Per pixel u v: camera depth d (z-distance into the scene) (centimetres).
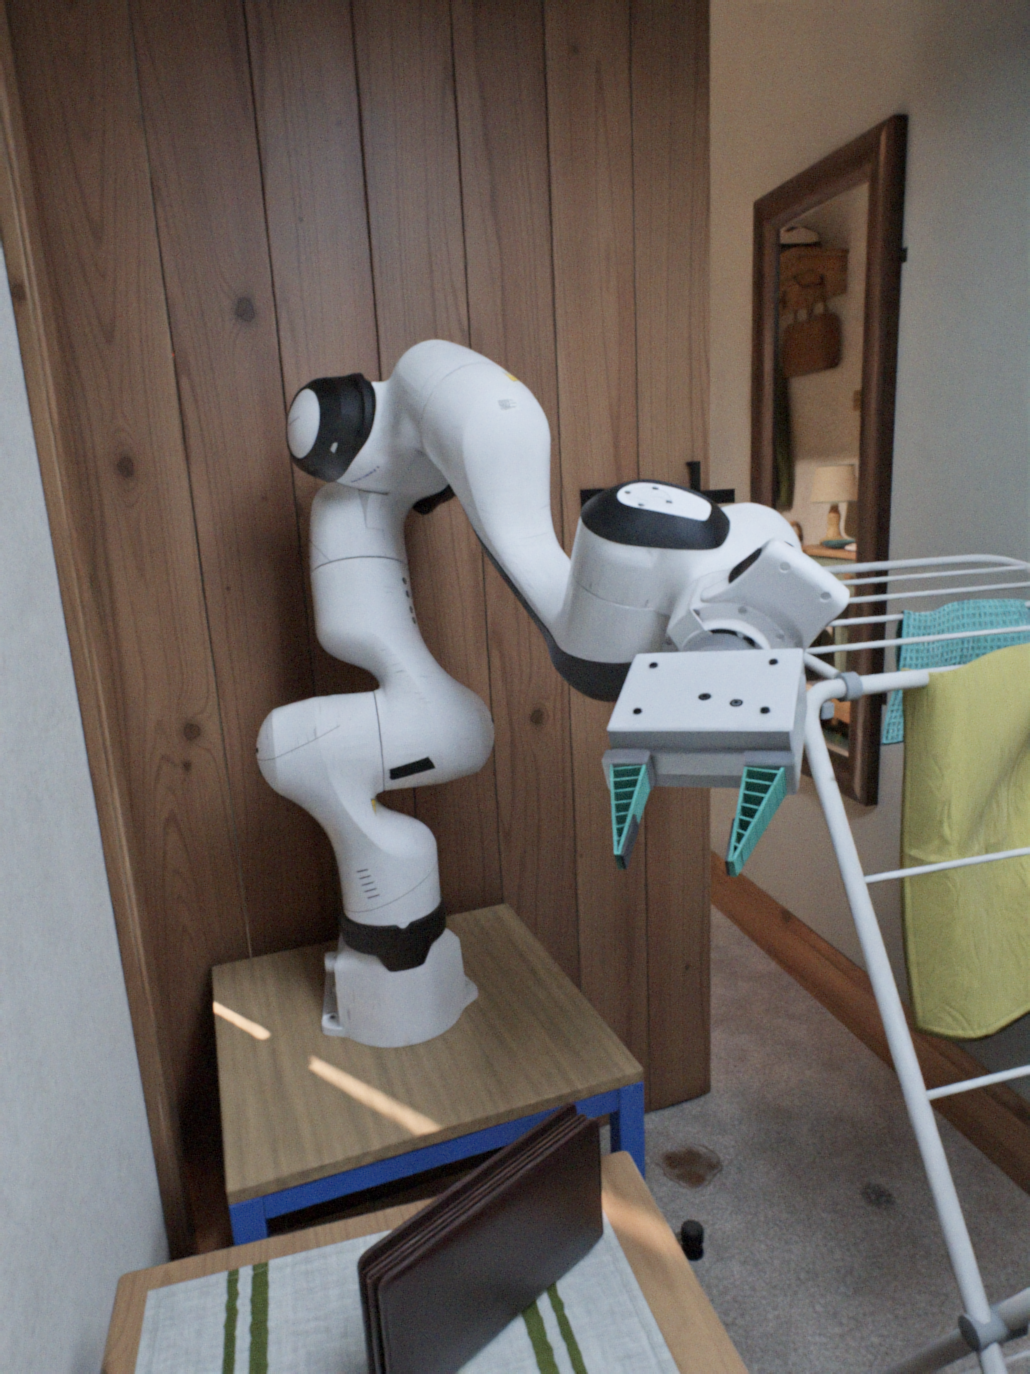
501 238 115.5
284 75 103.1
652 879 143.9
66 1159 75.2
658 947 147.0
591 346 122.8
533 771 132.3
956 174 128.3
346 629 94.4
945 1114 149.7
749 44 175.5
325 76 104.6
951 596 138.2
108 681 103.5
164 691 111.4
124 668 109.2
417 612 121.2
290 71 103.2
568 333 121.2
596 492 126.5
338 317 110.3
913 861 79.7
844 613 163.0
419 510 103.3
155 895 115.9
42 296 91.6
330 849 123.4
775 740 50.4
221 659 113.1
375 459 91.0
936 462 138.2
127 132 98.6
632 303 123.7
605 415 125.5
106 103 97.4
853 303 151.4
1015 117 117.7
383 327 112.4
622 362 124.9
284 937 123.3
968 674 74.3
